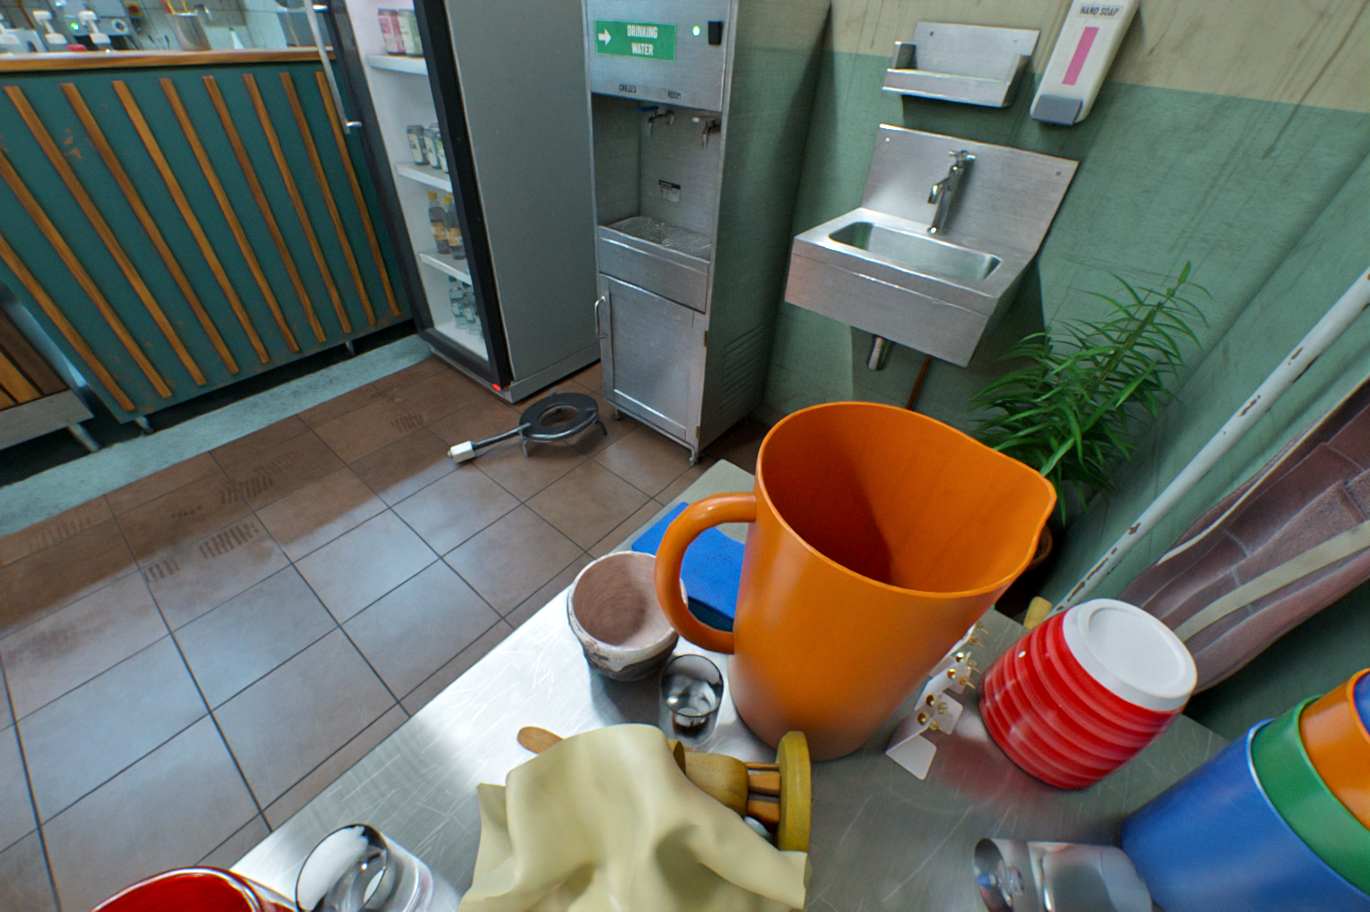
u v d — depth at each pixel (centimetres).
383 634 130.8
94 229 147.9
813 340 172.2
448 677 123.4
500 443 189.7
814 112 136.6
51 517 153.1
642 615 37.0
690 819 19.2
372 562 147.3
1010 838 28.4
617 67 122.7
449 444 187.9
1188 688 25.1
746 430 202.4
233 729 111.5
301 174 181.3
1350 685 19.1
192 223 163.8
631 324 166.9
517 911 18.6
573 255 193.5
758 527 22.9
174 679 118.8
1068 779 29.5
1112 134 102.1
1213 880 22.9
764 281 158.8
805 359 178.0
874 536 31.9
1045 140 109.3
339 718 114.7
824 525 32.7
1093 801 29.9
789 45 116.7
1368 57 78.4
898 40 117.0
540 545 155.2
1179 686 25.2
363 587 140.9
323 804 28.1
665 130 144.2
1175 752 32.2
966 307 102.0
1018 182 115.0
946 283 102.3
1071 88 96.5
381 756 30.1
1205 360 109.0
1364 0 76.2
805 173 146.3
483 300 172.3
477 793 26.2
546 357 206.6
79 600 132.7
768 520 21.4
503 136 151.7
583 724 32.2
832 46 126.1
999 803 29.7
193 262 169.0
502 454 185.2
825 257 115.9
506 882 19.0
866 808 29.3
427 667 125.0
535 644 36.1
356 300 215.9
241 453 178.9
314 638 128.8
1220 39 87.2
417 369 224.5
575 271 197.9
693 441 175.1
